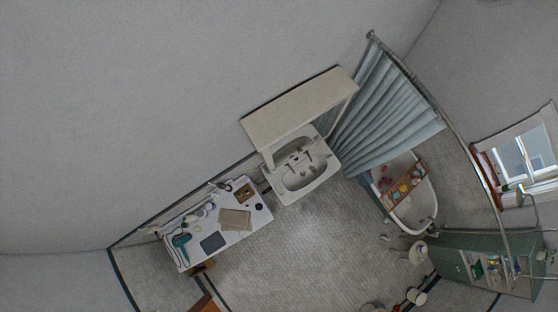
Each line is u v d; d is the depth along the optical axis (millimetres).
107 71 300
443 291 1633
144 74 382
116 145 486
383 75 918
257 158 1496
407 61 1519
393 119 1017
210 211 1632
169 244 1526
